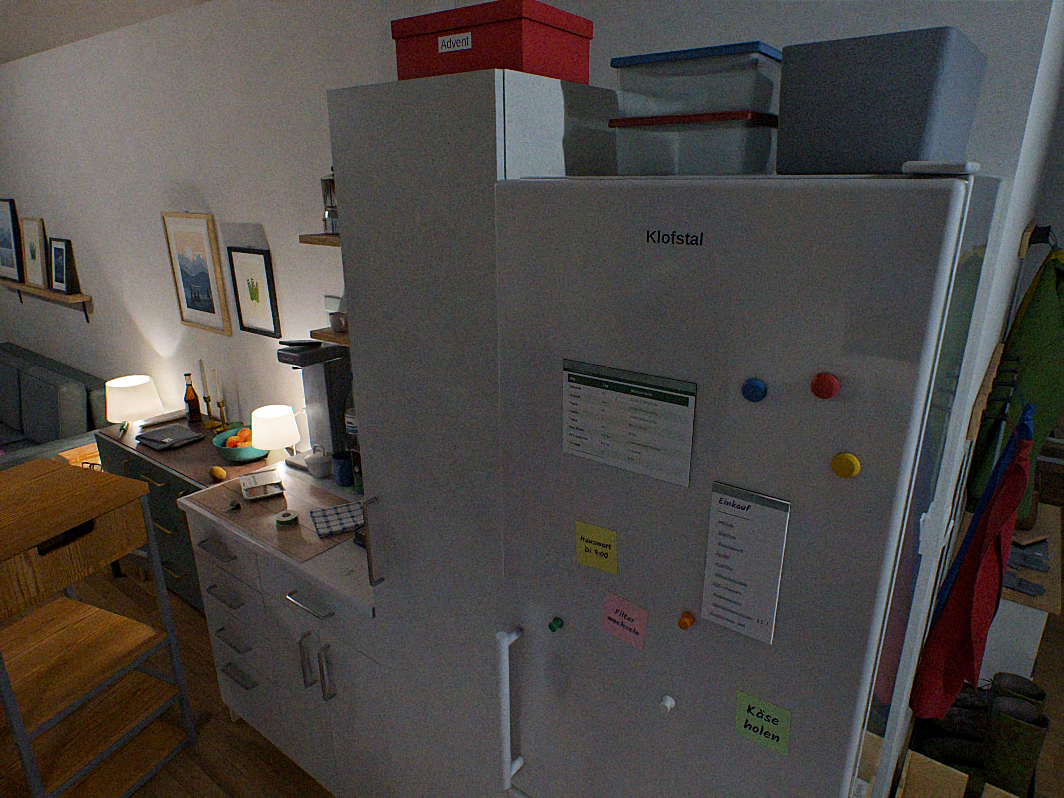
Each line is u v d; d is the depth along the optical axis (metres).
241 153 2.447
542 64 1.114
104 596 3.090
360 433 1.385
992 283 1.177
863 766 1.007
